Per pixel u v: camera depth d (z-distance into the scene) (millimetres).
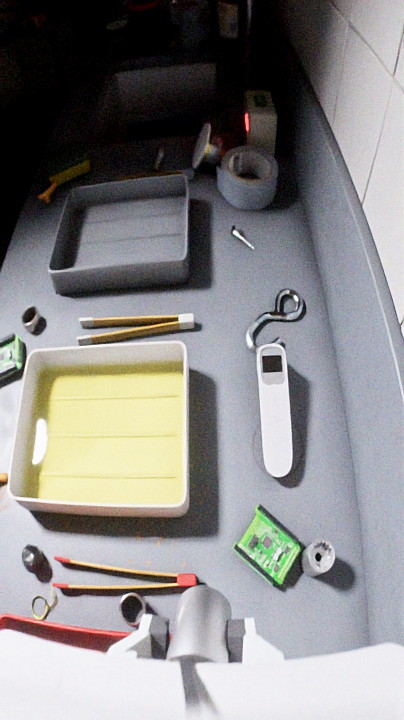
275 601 396
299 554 418
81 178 725
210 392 511
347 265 460
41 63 2056
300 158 650
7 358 532
